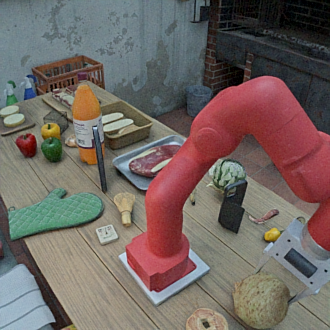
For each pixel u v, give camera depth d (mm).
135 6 2190
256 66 2596
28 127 1301
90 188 994
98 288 698
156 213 578
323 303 660
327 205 413
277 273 736
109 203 940
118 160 1088
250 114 374
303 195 395
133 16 2228
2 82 1823
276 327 618
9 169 1065
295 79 2344
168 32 2538
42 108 1473
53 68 1989
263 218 883
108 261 764
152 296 669
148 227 633
